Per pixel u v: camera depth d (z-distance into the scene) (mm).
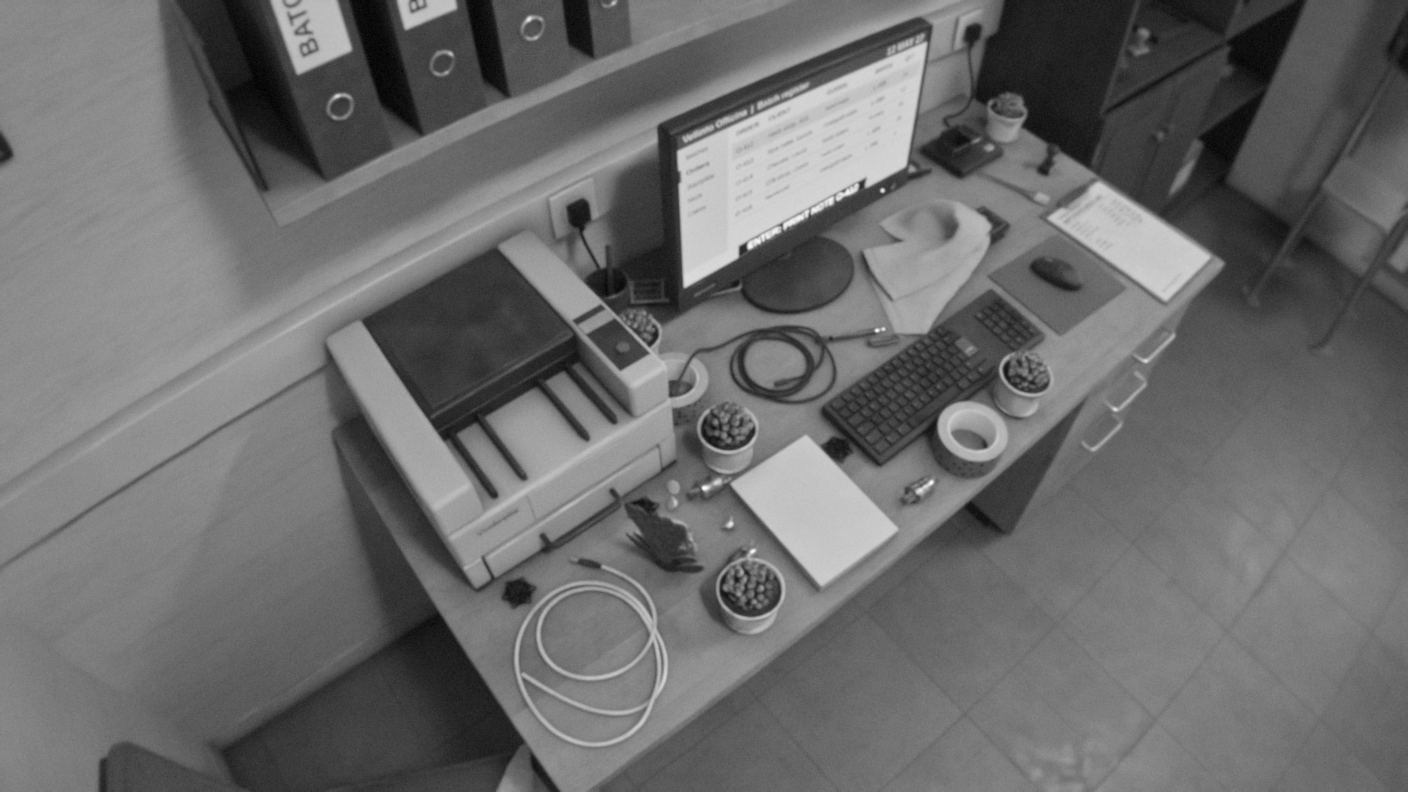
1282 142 2585
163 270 998
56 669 1215
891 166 1490
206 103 899
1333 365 2313
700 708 1076
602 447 1142
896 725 1757
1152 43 1866
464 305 1206
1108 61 1595
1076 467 1981
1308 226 2433
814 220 1447
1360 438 2141
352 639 1818
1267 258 2611
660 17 937
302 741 1759
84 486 1064
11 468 1000
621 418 1161
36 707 1076
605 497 1226
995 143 1785
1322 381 2276
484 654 1127
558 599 1170
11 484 1002
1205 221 2727
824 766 1711
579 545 1226
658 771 1719
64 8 715
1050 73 1737
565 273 1233
